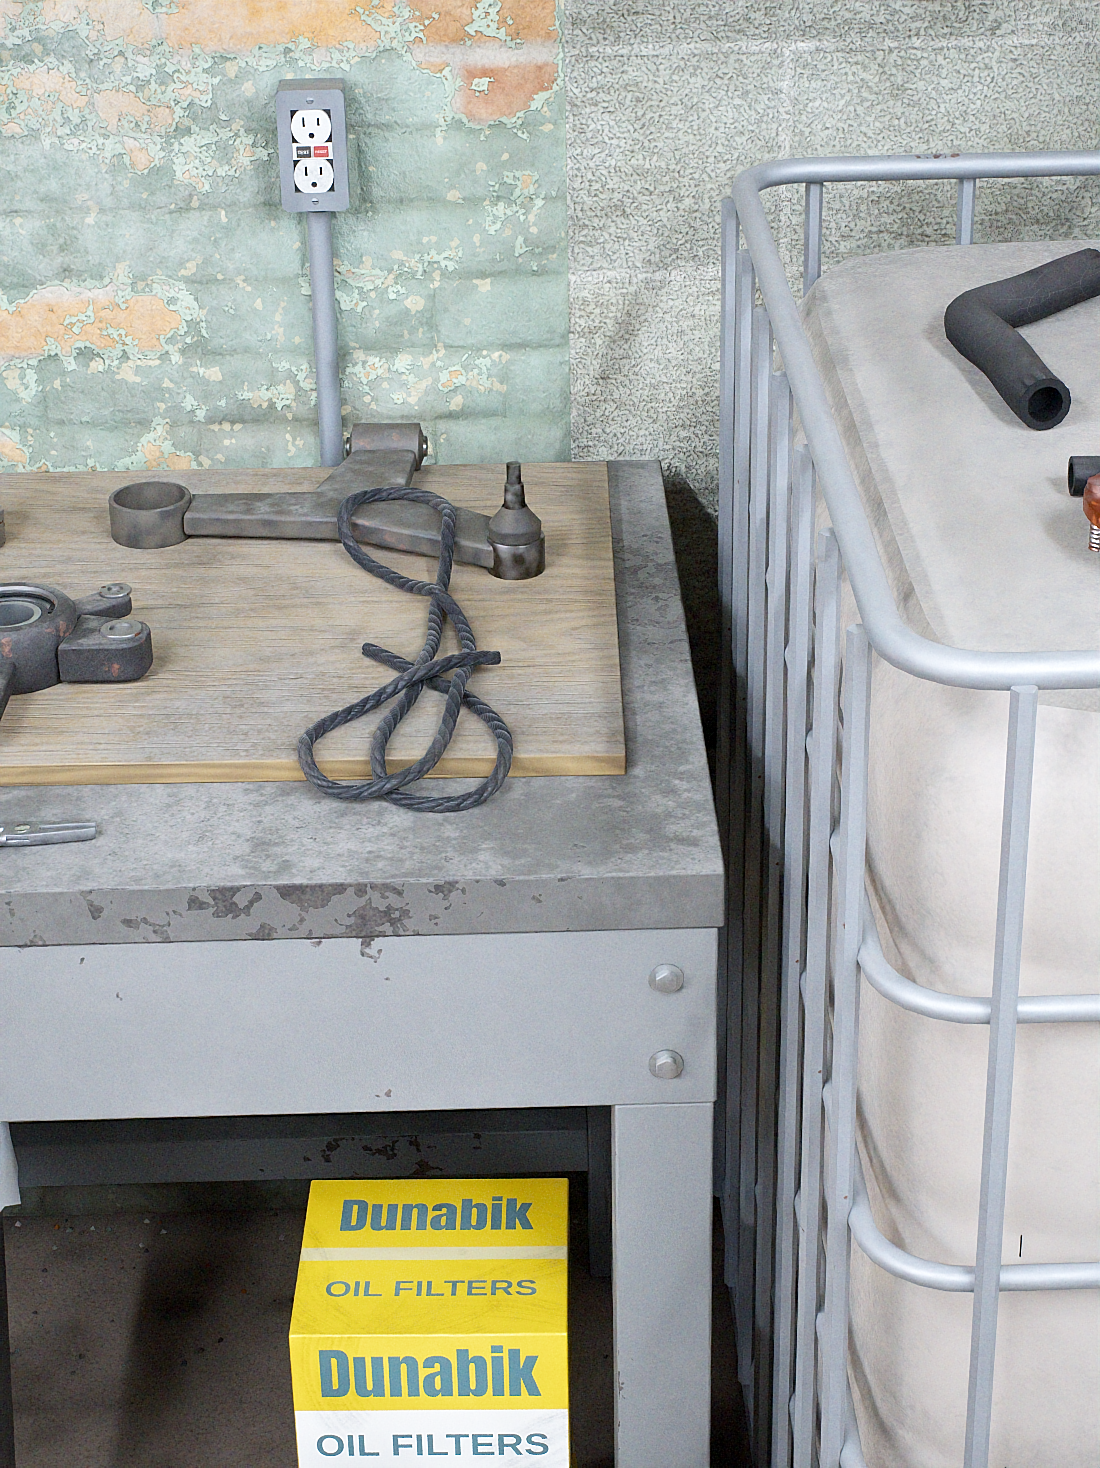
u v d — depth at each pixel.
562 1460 2.223
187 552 2.399
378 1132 2.879
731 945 2.518
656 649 2.256
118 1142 2.872
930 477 1.929
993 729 1.655
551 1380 2.188
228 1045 1.999
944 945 1.715
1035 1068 1.706
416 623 2.264
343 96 2.466
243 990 1.979
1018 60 2.517
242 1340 2.859
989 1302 1.721
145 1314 2.898
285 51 2.499
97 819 2.022
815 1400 2.038
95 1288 2.937
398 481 2.462
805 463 1.863
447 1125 2.888
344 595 2.315
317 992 1.982
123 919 1.947
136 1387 2.798
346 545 2.365
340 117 2.474
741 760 2.433
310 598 2.311
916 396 2.060
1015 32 2.507
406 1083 2.017
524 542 2.325
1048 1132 1.722
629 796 2.039
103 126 2.524
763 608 2.217
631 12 2.491
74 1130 2.891
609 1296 2.911
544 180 2.555
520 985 1.983
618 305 2.609
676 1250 2.090
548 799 2.037
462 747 2.072
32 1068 2.004
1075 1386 1.800
